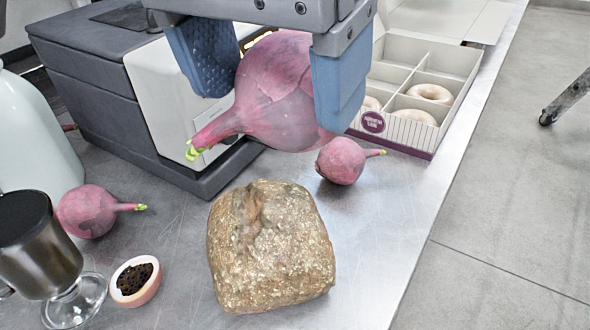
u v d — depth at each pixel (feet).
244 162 1.859
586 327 4.086
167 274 1.448
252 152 1.893
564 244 4.928
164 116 1.453
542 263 4.721
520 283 4.521
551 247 4.900
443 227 5.224
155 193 1.798
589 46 9.514
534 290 4.444
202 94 0.681
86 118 1.895
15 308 1.363
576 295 4.375
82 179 1.768
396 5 3.308
